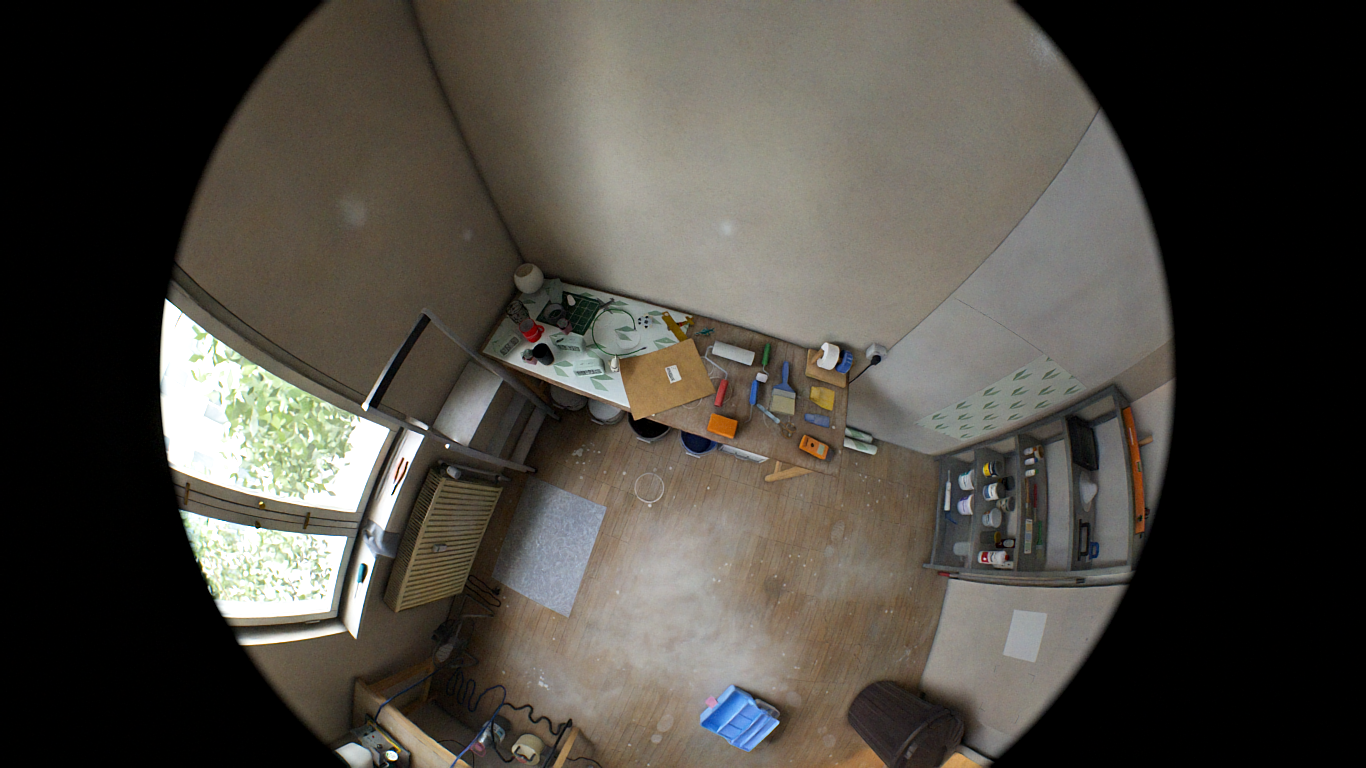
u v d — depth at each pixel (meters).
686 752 0.921
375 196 0.573
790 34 0.342
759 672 1.195
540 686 1.133
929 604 1.245
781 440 1.083
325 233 0.459
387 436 0.925
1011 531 1.016
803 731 0.936
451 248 0.966
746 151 0.636
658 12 0.365
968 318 0.728
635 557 1.557
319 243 0.451
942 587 1.284
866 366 1.218
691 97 0.547
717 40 0.402
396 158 0.578
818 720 0.966
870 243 0.717
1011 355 0.721
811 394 1.152
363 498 0.807
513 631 1.301
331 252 0.500
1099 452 0.517
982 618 0.841
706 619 1.378
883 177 0.537
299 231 0.374
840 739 0.848
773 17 0.320
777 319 1.192
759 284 1.056
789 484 1.734
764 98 0.496
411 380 0.955
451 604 1.330
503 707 1.016
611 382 1.204
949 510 1.424
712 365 1.234
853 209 0.654
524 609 1.378
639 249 1.111
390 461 0.939
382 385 0.708
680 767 0.854
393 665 0.757
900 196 0.554
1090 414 0.587
